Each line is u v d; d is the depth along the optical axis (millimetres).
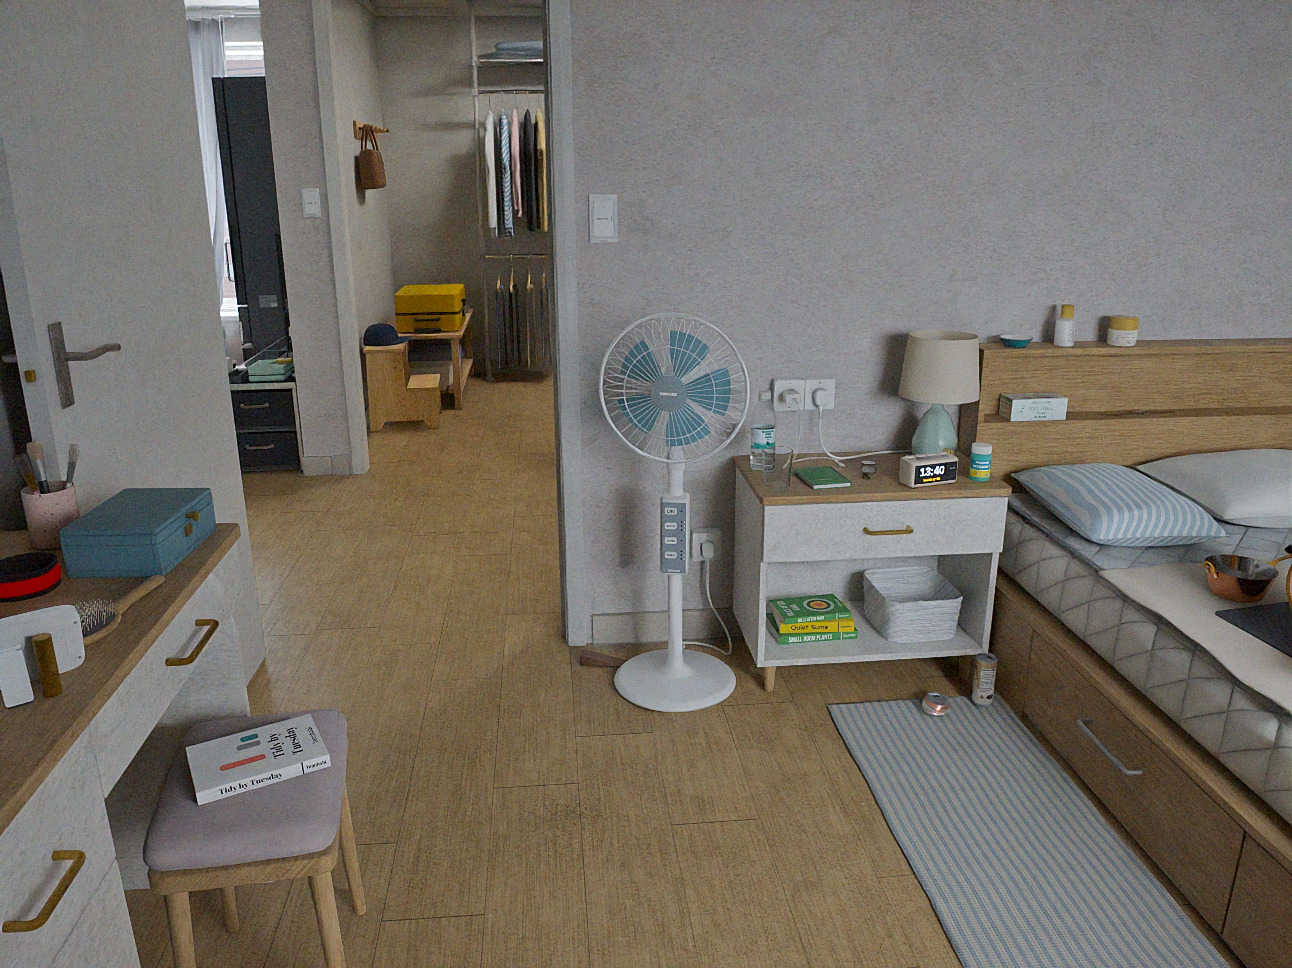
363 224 5509
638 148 2519
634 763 2319
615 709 2553
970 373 2539
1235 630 1891
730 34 2460
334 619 3072
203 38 5853
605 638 2902
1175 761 1854
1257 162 2686
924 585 2859
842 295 2683
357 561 3529
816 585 2897
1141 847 2004
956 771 2268
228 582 1677
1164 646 1943
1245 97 2630
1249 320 2821
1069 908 1835
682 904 1868
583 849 2023
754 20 2455
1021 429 2712
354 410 4453
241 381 4451
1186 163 2668
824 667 2760
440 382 5804
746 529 2655
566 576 2835
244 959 1731
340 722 1688
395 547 3658
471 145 6357
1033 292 2733
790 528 2447
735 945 1766
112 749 1208
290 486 4373
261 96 5501
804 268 2652
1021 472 2667
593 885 1920
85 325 1824
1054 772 2253
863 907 1854
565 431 2707
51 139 1708
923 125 2571
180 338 2268
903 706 2543
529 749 2378
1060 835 2041
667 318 2655
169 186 2217
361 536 3770
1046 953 1728
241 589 1746
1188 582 2115
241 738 1566
